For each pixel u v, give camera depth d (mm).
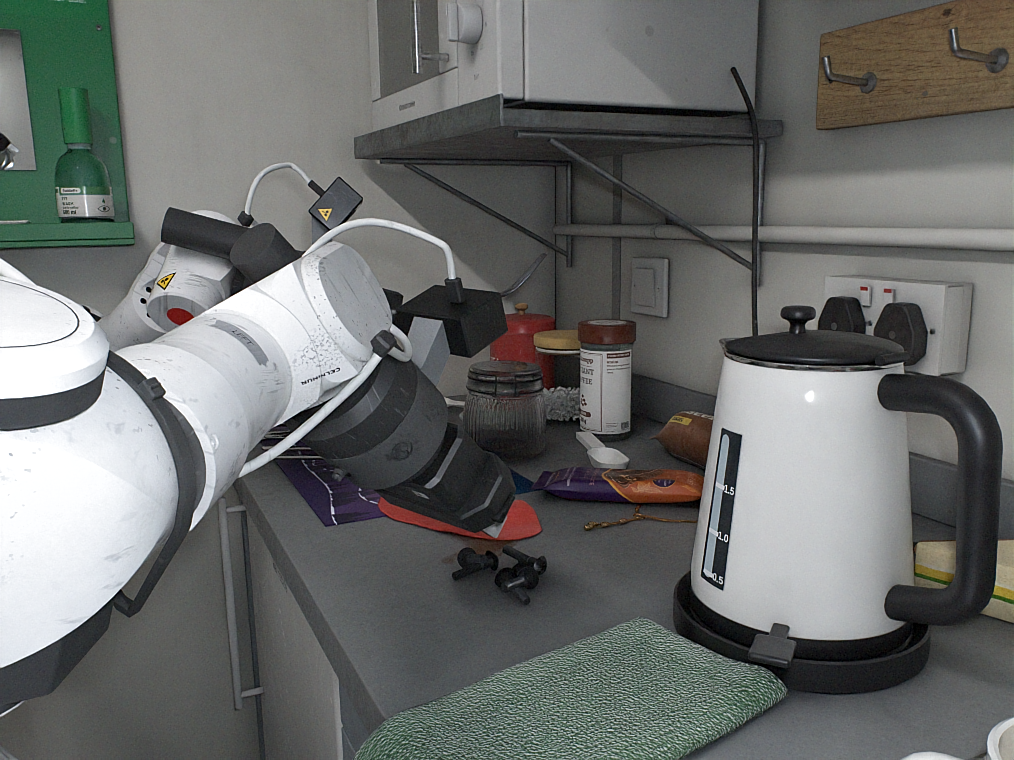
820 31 949
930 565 682
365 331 459
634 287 1307
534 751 486
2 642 257
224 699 1416
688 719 514
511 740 497
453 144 1072
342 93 1330
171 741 1390
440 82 1031
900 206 878
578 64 925
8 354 227
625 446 1146
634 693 541
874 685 555
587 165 937
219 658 1401
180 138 1241
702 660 578
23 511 243
